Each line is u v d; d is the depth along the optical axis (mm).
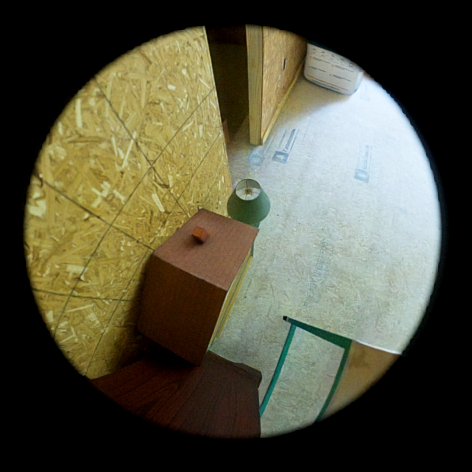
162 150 529
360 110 1658
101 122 330
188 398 498
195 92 555
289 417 848
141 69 352
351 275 1105
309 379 919
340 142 1510
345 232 1212
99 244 437
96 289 470
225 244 729
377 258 1124
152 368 576
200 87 566
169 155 567
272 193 1379
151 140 475
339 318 1023
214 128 757
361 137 1516
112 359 628
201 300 607
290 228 1262
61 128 259
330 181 1371
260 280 1154
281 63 1254
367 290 1060
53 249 325
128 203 484
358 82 1544
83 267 411
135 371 510
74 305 411
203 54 504
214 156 853
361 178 1357
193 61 483
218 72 2133
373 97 1744
